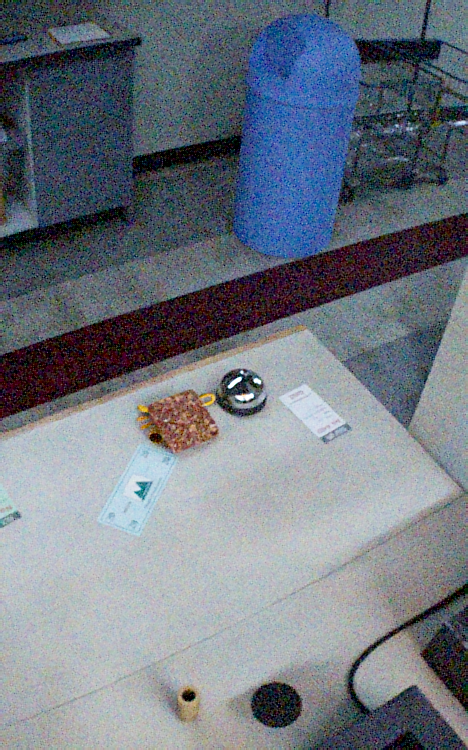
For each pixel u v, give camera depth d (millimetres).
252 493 1031
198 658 841
